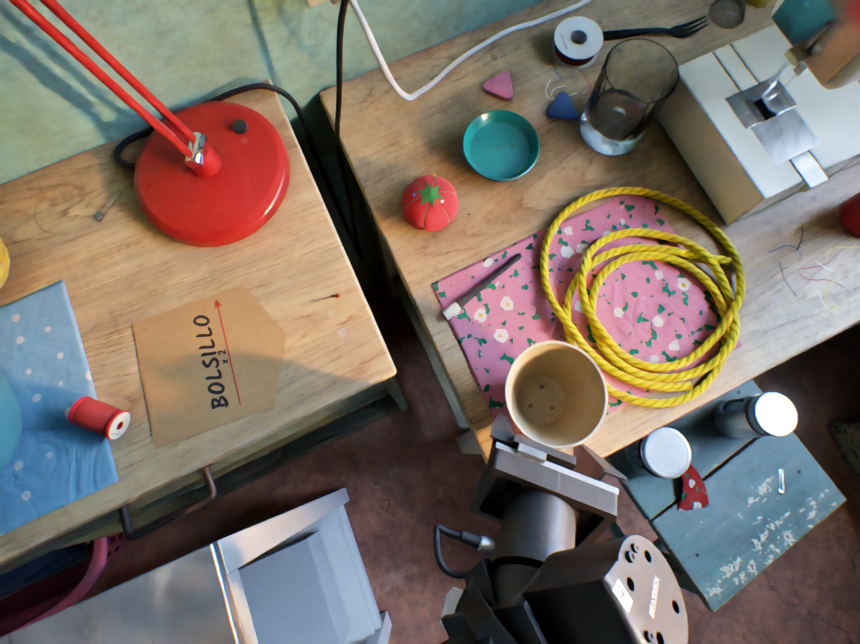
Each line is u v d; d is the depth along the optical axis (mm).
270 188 522
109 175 546
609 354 537
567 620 264
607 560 265
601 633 251
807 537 1195
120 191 539
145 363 492
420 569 1176
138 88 425
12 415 426
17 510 457
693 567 769
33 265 519
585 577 259
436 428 1260
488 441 523
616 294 563
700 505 791
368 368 492
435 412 1270
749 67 554
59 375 489
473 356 545
